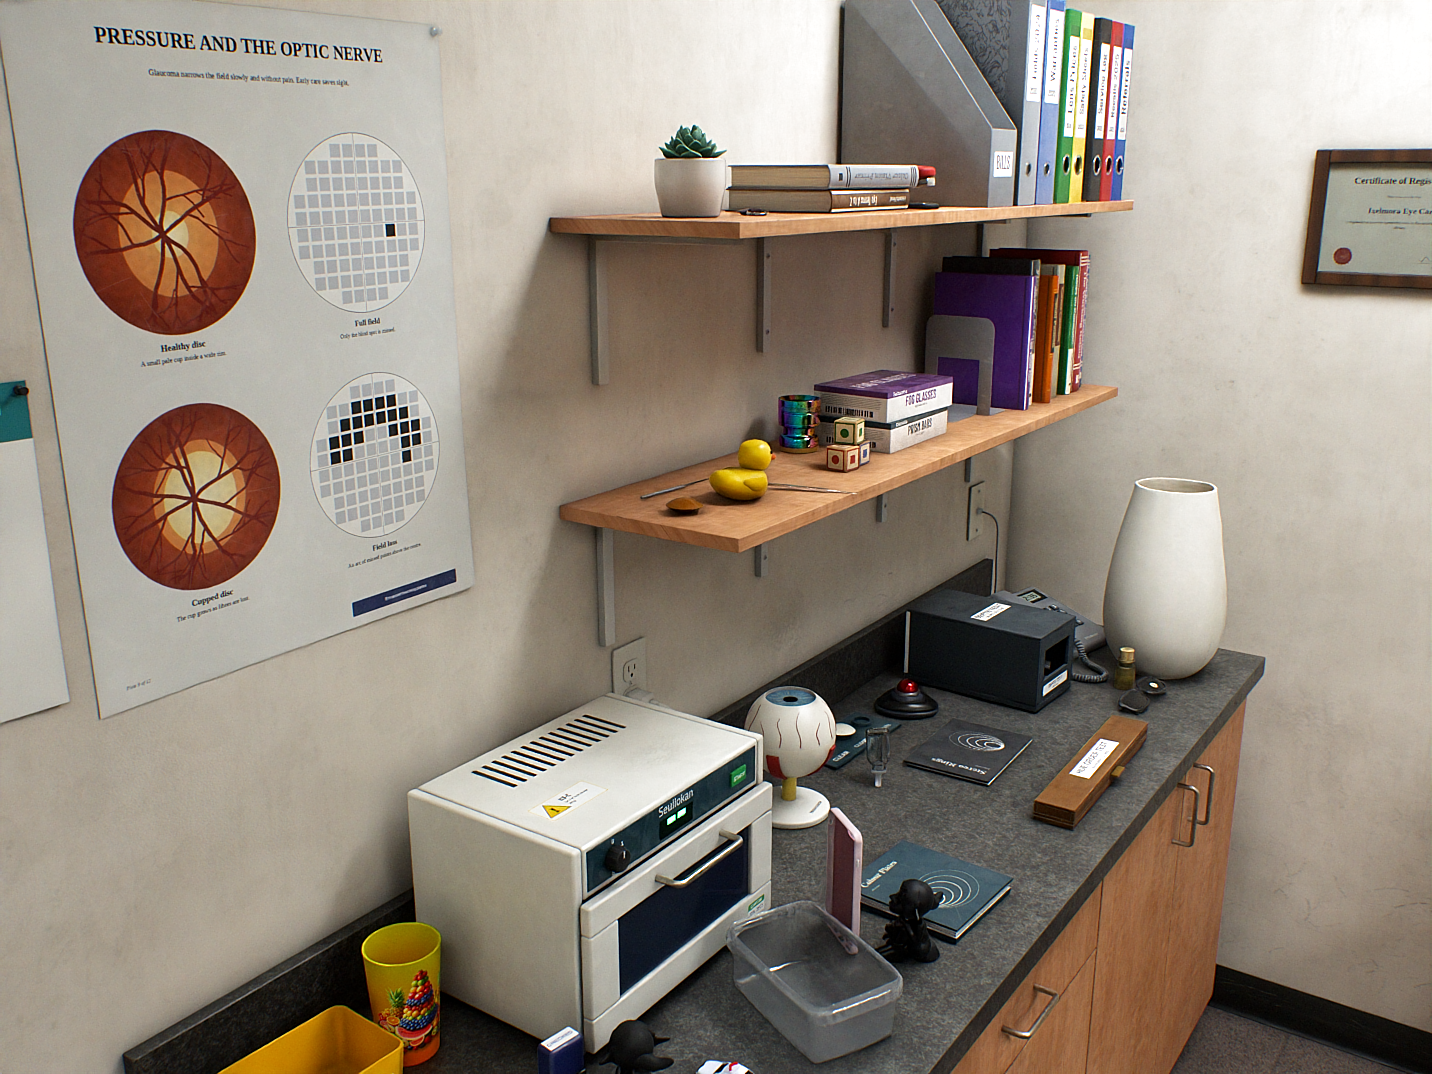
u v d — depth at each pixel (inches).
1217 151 97.86
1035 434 110.97
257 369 48.86
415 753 58.85
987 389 87.37
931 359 89.21
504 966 54.99
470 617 60.44
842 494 66.53
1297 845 105.96
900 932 60.64
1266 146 95.88
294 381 50.31
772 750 71.98
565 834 52.60
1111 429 107.13
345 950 56.16
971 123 75.46
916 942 60.38
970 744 83.29
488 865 54.13
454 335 56.86
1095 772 77.41
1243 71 95.65
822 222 60.31
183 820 49.32
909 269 91.35
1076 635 100.70
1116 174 93.16
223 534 48.78
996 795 77.31
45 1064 46.17
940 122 76.51
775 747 71.86
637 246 66.31
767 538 60.59
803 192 65.88
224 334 47.48
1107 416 107.08
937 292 91.35
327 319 51.13
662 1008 57.64
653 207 66.89
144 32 43.34
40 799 44.50
